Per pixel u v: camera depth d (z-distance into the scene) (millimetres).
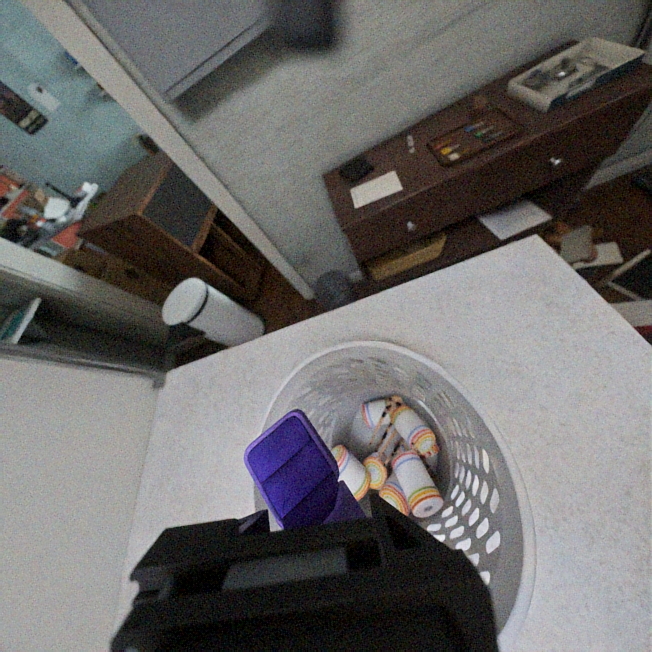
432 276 612
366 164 805
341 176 861
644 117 991
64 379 611
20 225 2939
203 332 1316
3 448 485
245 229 1057
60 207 2793
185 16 489
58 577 489
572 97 605
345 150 868
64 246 4190
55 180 3968
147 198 1134
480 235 1069
